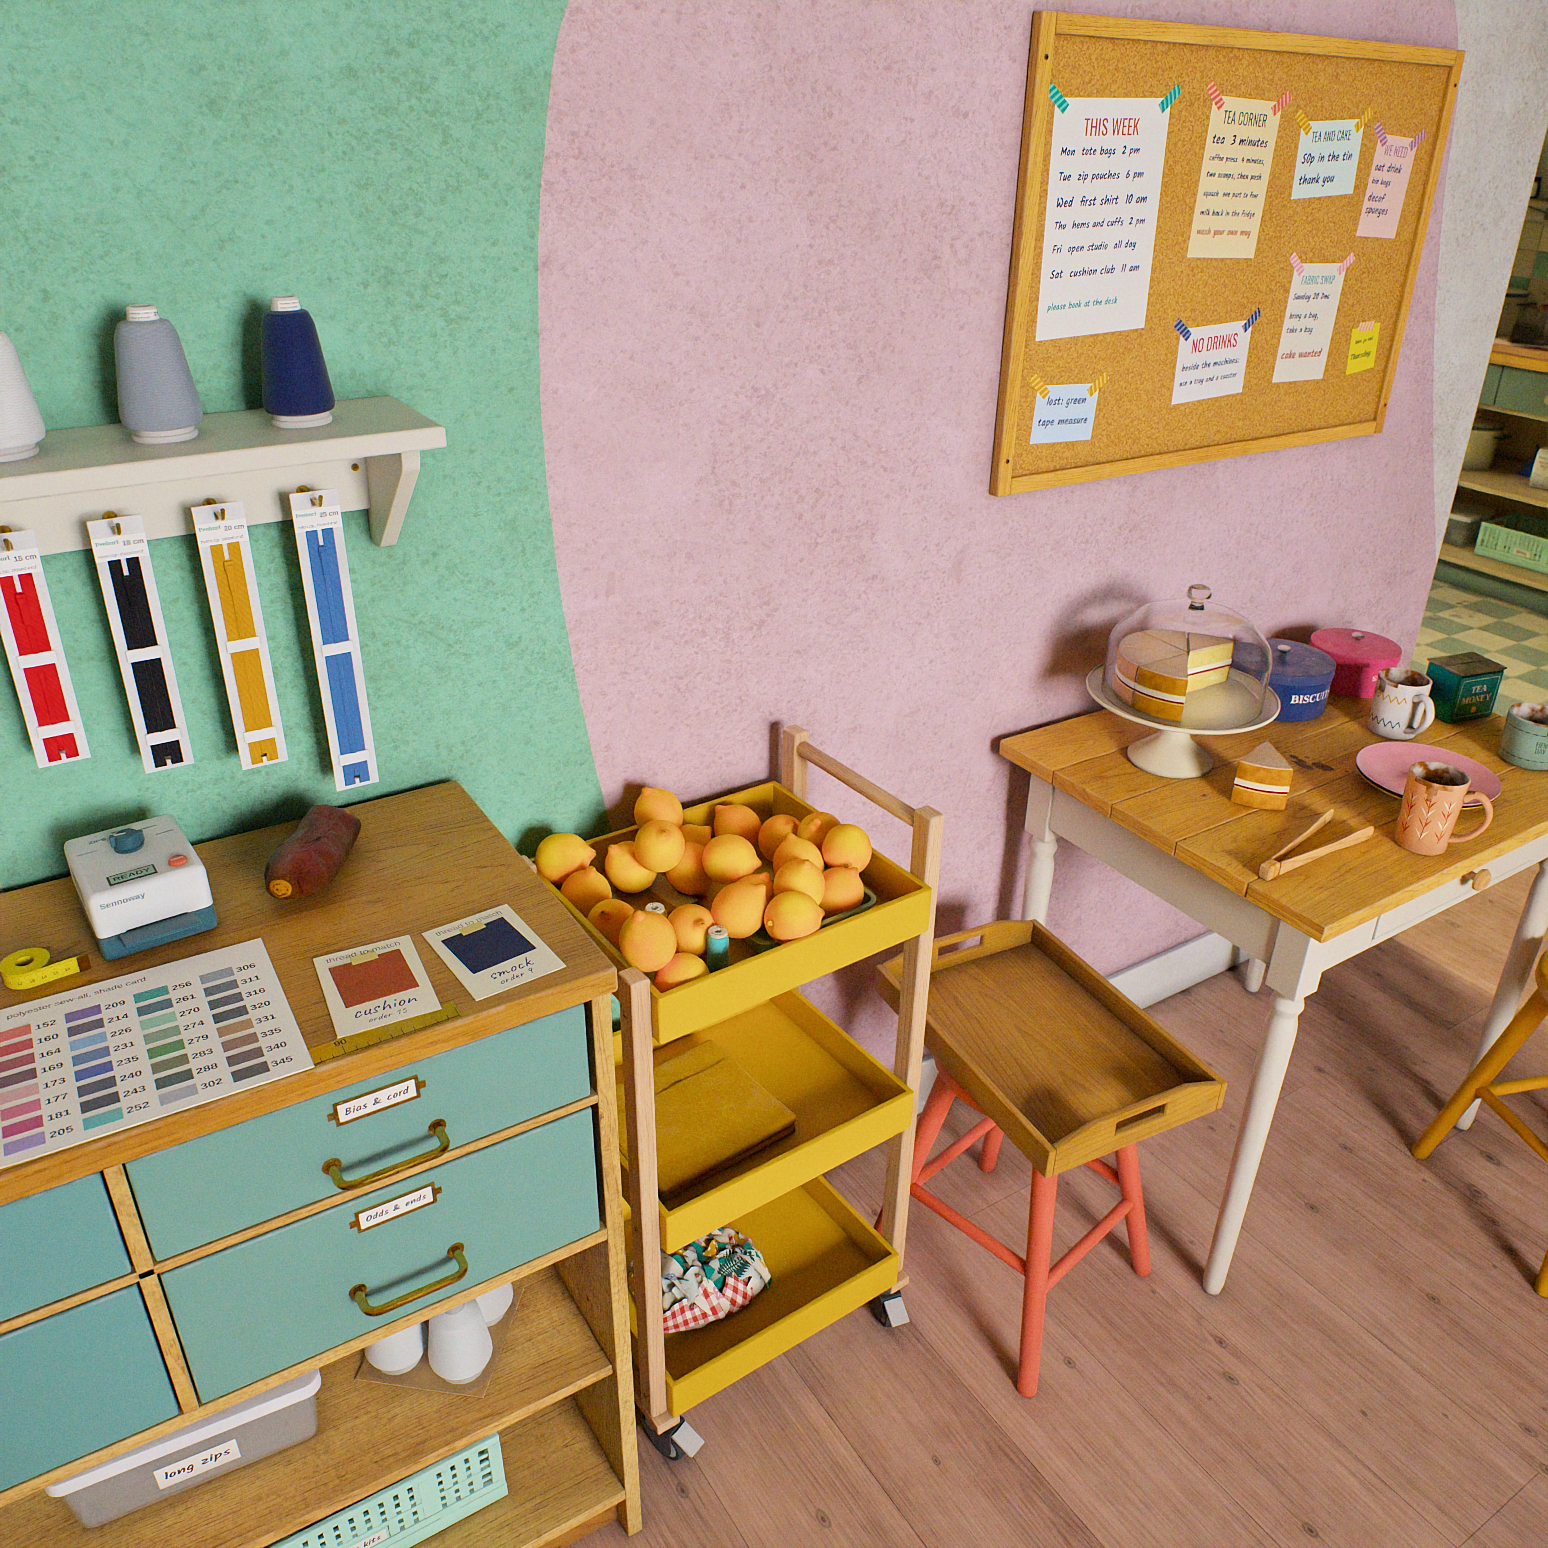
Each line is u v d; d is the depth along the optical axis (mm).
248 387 1213
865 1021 2114
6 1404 1017
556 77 1250
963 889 2113
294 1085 1030
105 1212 997
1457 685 2020
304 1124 1066
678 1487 1647
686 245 1396
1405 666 2608
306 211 1178
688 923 1427
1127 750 1932
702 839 1609
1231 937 1717
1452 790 1626
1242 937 1700
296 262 1191
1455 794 1629
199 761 1334
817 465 1610
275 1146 1059
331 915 1235
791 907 1417
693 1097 1680
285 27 1108
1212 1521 1613
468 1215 1210
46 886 1271
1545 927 2044
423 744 1469
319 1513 1285
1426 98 1932
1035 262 1651
